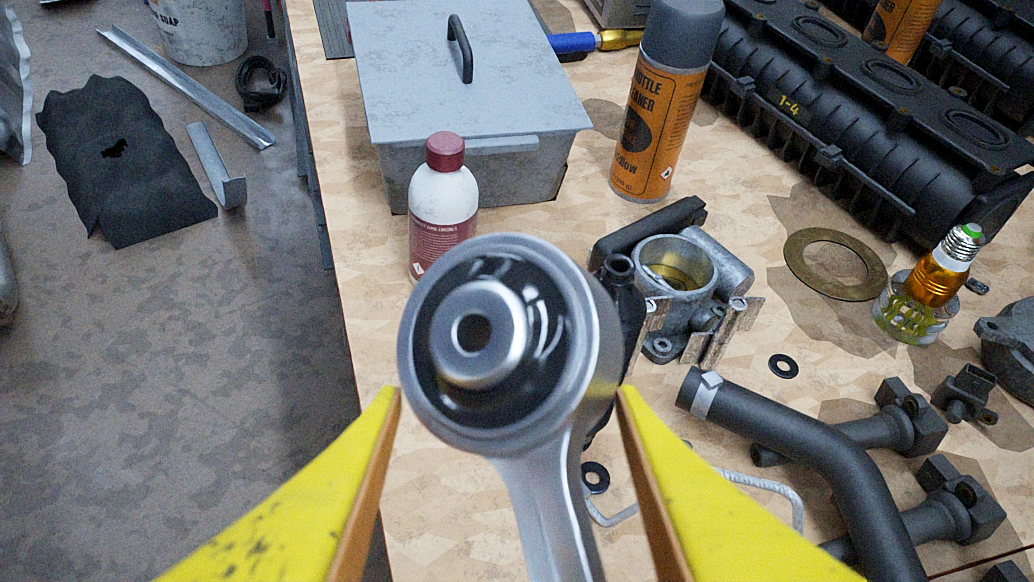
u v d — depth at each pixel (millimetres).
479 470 529
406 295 638
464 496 514
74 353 1548
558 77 712
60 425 1431
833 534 518
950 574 505
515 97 682
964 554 515
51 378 1502
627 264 424
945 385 586
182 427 1450
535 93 689
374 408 166
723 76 843
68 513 1313
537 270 162
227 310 1662
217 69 2329
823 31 803
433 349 160
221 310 1661
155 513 1327
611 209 741
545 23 993
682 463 141
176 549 1286
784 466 552
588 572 147
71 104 1992
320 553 115
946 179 677
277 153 2065
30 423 1428
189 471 1388
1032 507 546
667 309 560
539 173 699
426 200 562
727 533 119
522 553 489
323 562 114
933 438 548
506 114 661
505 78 703
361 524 130
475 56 726
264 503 129
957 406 581
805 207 770
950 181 674
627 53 962
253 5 2631
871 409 596
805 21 813
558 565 150
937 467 531
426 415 167
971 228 580
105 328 1599
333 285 1741
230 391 1516
